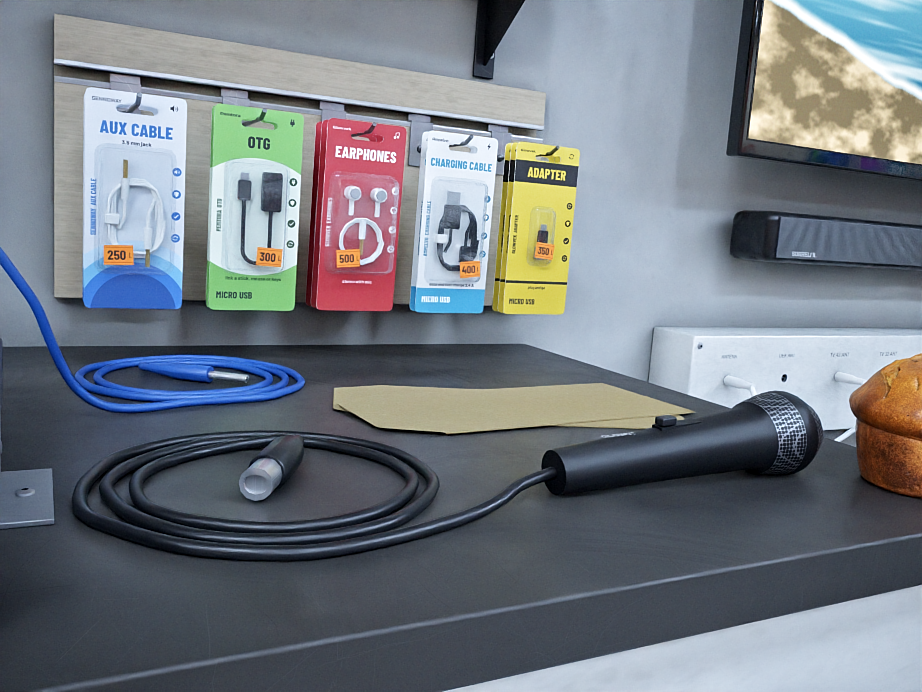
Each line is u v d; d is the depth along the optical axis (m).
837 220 1.034
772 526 0.392
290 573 0.304
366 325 0.859
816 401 1.085
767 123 0.928
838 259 1.040
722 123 1.035
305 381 0.650
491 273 0.894
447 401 0.601
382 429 0.520
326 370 0.701
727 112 1.036
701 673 0.370
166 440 0.444
